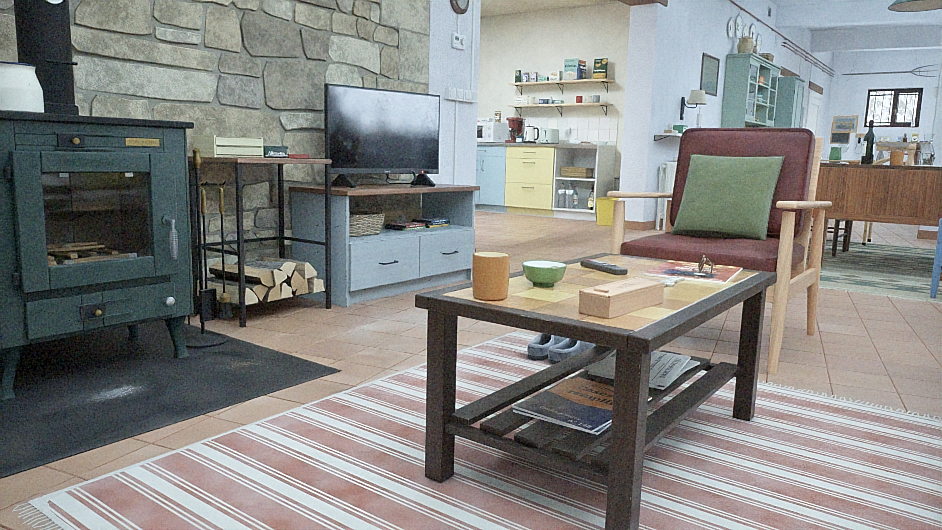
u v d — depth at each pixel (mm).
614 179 8028
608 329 1224
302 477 1538
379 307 3264
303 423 1843
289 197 3410
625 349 1199
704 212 2767
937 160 6955
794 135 2761
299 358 2419
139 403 1953
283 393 2075
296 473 1556
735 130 2910
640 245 2624
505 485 1528
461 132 4467
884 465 1683
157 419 1842
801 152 2740
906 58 13777
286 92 3321
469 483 1532
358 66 3699
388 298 3477
